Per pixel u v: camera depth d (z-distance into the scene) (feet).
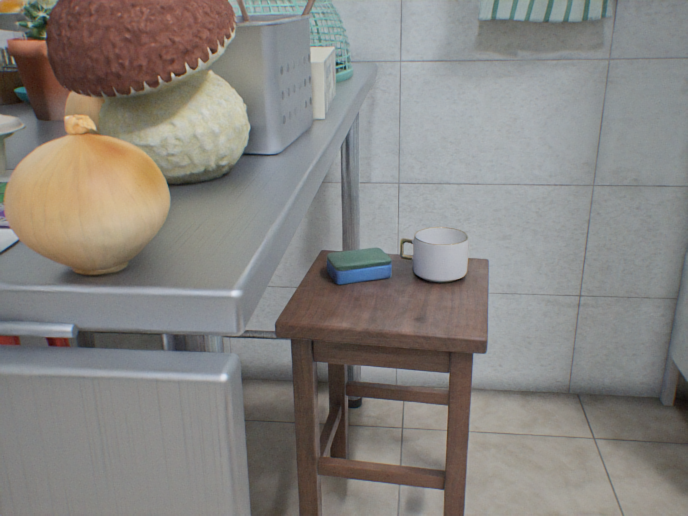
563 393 5.334
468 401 3.270
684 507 4.181
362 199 4.935
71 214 1.119
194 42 1.571
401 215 4.948
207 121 1.722
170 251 1.352
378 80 4.618
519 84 4.532
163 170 1.746
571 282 4.996
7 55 3.293
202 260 1.305
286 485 4.406
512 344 5.229
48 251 1.161
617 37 4.367
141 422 1.158
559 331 5.148
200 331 1.209
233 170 1.938
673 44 4.348
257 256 1.326
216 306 1.186
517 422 4.993
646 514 4.129
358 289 3.584
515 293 5.074
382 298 3.476
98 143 1.184
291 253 5.150
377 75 4.607
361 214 4.978
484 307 3.361
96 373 1.140
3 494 1.241
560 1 4.074
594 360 5.204
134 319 1.213
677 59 4.377
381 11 4.458
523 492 4.314
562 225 4.848
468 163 4.758
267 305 5.333
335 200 4.960
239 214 1.564
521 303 5.098
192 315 1.197
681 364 4.840
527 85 4.529
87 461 1.197
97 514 1.234
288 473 4.513
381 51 4.548
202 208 1.611
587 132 4.598
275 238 1.453
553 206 4.805
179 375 1.126
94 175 1.138
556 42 4.414
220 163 1.787
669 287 4.931
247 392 5.417
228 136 1.765
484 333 3.113
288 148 2.189
